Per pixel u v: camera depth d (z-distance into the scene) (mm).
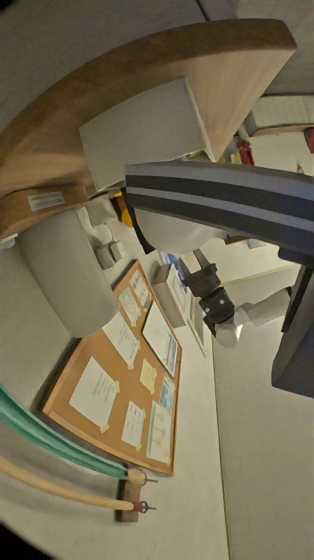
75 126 78
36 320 252
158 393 582
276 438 974
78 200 212
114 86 59
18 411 123
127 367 476
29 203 124
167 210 51
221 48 52
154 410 510
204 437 832
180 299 1007
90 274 230
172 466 426
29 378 191
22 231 154
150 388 546
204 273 506
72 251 206
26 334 220
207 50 53
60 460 151
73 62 51
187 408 790
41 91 55
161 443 451
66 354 298
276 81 1312
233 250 2828
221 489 676
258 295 2588
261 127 1794
